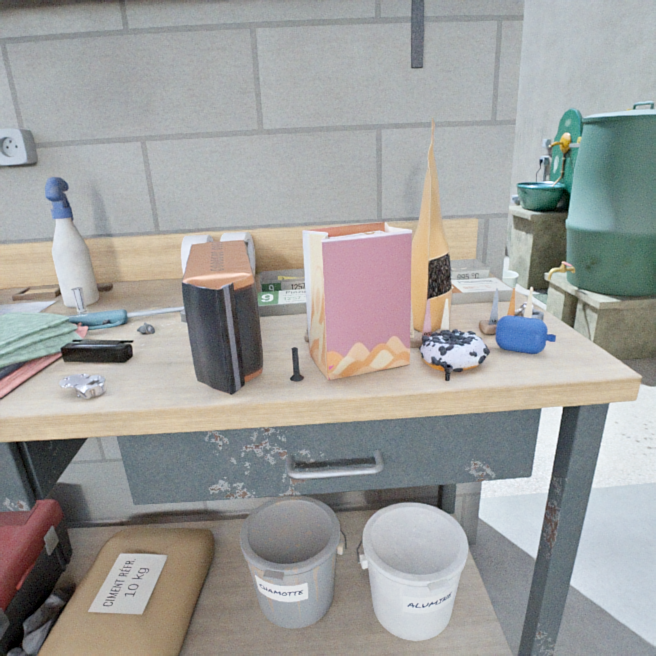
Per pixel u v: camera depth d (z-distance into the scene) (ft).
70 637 2.971
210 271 1.837
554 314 9.566
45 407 1.769
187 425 1.766
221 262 1.973
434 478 2.008
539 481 5.587
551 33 12.348
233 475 1.950
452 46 3.113
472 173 3.421
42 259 3.394
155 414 1.742
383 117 3.255
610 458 5.908
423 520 3.353
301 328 2.430
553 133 12.672
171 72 3.085
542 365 1.919
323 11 3.003
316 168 3.356
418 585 2.876
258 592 3.280
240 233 3.138
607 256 7.973
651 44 8.809
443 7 3.026
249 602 3.509
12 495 1.934
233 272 1.828
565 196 12.102
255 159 3.312
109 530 4.244
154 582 3.333
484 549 4.668
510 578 4.334
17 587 3.171
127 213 3.399
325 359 1.864
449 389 1.775
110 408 1.744
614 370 1.848
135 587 3.297
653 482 5.421
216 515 4.431
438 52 3.123
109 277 3.469
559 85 12.182
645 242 7.624
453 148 3.352
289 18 3.008
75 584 3.695
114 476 4.216
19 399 1.836
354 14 3.018
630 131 7.233
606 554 4.516
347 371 1.878
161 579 3.383
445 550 3.093
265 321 2.551
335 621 3.336
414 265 2.212
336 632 3.257
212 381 1.813
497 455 1.982
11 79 3.042
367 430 1.903
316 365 2.015
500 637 3.159
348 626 3.296
